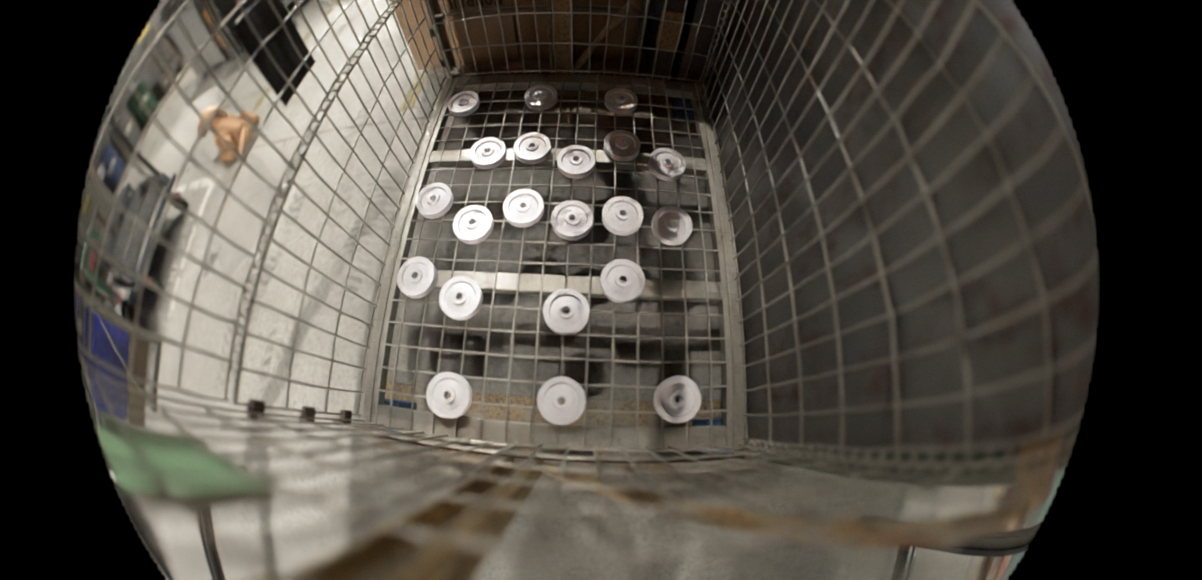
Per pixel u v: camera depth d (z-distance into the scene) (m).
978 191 0.184
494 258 0.916
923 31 0.199
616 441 0.652
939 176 0.234
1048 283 0.104
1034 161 0.099
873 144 0.321
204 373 0.765
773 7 0.516
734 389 0.681
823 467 0.309
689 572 0.664
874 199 0.344
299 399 0.772
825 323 0.449
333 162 1.032
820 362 0.453
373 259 0.912
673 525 0.707
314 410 0.485
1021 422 0.116
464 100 0.905
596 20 0.944
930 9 0.164
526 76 0.971
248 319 0.356
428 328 0.852
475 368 0.823
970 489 0.655
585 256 0.922
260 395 0.765
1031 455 0.083
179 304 0.840
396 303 0.752
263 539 0.609
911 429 0.258
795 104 0.509
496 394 0.795
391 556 0.188
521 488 0.411
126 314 0.734
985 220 0.180
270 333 0.829
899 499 0.160
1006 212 0.152
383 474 0.726
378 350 0.694
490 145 0.847
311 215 0.961
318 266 0.902
